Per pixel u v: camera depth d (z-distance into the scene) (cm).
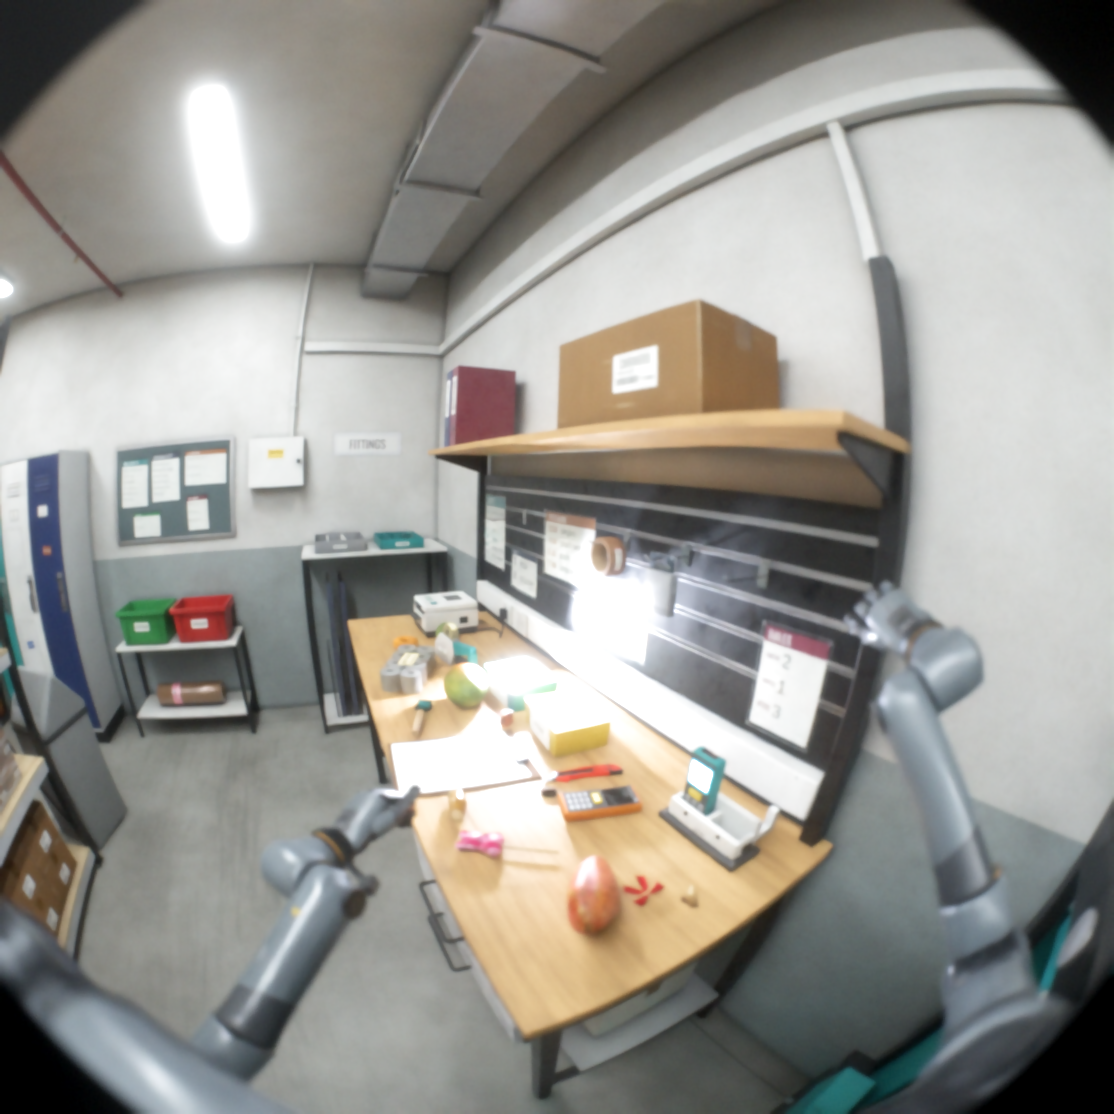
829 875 67.3
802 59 43.0
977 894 18.2
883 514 58.4
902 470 54.5
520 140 129.8
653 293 108.1
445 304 279.0
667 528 106.9
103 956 46.3
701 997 79.2
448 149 110.7
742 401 70.0
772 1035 65.1
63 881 56.8
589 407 89.4
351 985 90.5
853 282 59.5
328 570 276.5
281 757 216.6
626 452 125.7
